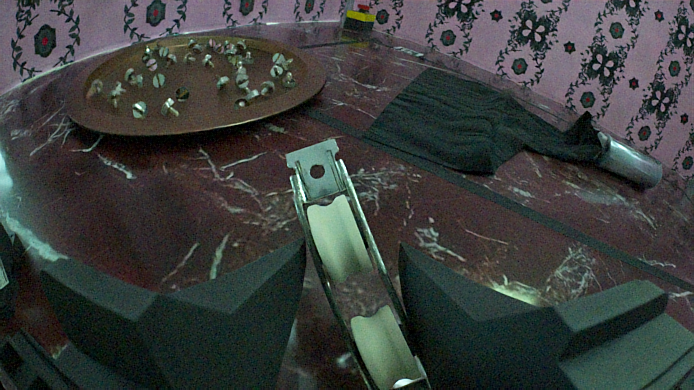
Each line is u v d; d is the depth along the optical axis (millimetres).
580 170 363
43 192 82
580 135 403
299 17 729
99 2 229
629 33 601
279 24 654
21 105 110
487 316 50
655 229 278
